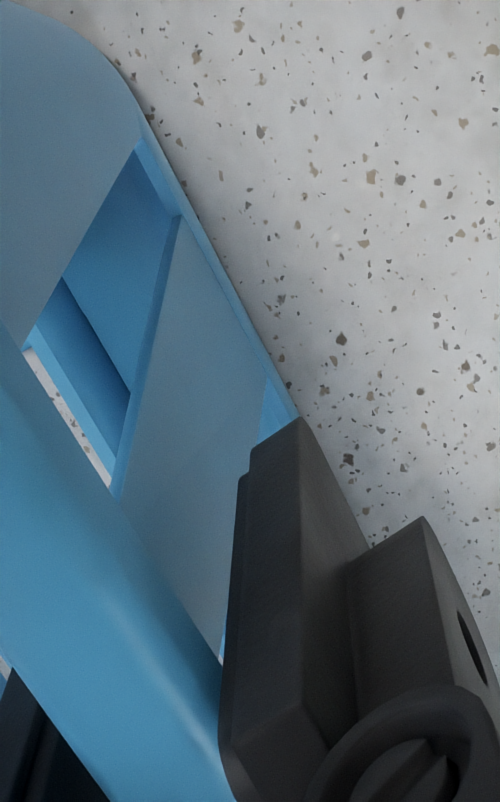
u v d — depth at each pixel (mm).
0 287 89
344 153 148
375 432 169
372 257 155
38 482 65
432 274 155
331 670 72
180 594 109
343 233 154
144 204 155
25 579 68
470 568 178
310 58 143
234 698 68
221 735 68
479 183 147
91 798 82
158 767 74
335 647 75
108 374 167
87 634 69
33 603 69
